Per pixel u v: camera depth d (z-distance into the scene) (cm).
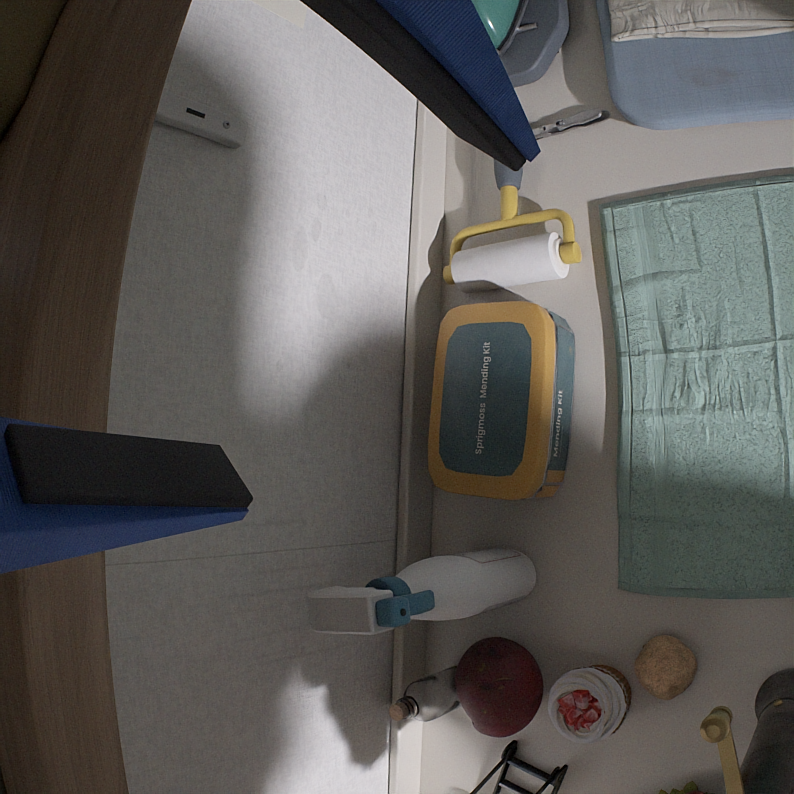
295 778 48.0
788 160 37.8
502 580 47.9
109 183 10.1
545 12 47.8
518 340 47.3
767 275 39.8
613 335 48.4
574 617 50.5
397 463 57.2
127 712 35.8
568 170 50.3
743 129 39.9
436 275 58.1
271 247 43.8
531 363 46.7
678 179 44.0
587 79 48.4
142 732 36.6
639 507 46.6
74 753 10.0
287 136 43.6
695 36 38.5
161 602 38.2
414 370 56.2
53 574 9.9
